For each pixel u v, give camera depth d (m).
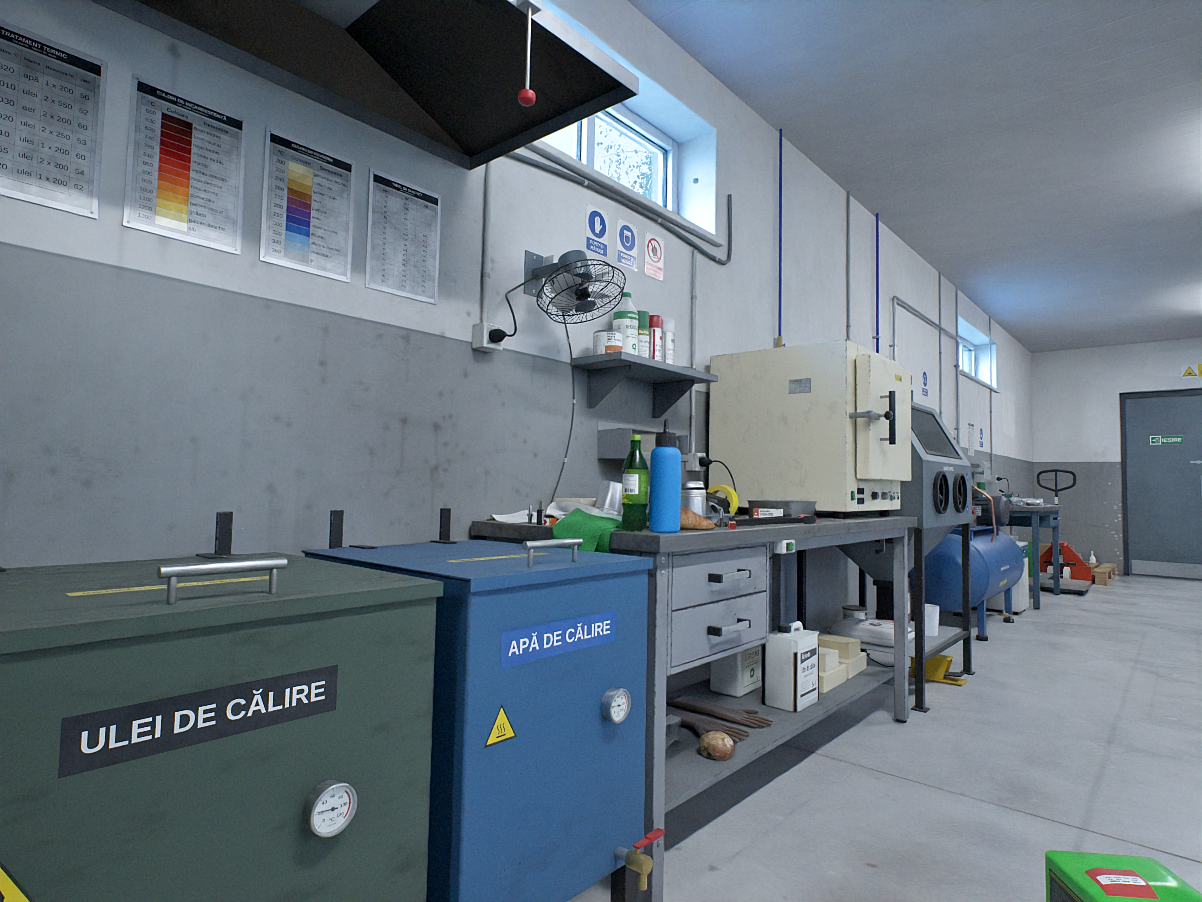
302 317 1.607
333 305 1.665
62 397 1.262
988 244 5.038
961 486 3.540
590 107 1.679
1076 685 3.446
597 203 2.421
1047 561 7.519
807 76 3.031
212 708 0.806
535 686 1.199
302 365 1.604
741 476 2.755
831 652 2.657
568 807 1.254
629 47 2.582
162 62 1.398
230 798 0.819
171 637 0.776
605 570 1.335
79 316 1.284
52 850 0.692
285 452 1.569
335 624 0.924
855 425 2.552
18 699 0.674
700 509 1.810
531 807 1.185
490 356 2.035
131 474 1.341
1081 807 2.104
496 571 1.183
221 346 1.471
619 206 2.515
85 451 1.286
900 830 1.938
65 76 1.273
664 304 2.716
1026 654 4.087
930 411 3.696
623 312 2.340
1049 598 6.292
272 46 1.543
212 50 1.465
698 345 2.896
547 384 2.212
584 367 2.324
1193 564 7.852
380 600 0.967
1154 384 8.080
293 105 1.602
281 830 0.863
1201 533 7.824
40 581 0.972
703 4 2.591
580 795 1.279
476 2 1.467
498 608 1.139
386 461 1.765
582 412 2.336
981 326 6.834
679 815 2.000
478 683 1.104
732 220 3.138
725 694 2.503
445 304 1.916
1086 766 2.422
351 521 1.688
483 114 1.802
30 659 0.682
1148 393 8.182
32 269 1.233
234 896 0.820
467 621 1.094
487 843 1.111
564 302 2.074
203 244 1.446
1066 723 2.871
